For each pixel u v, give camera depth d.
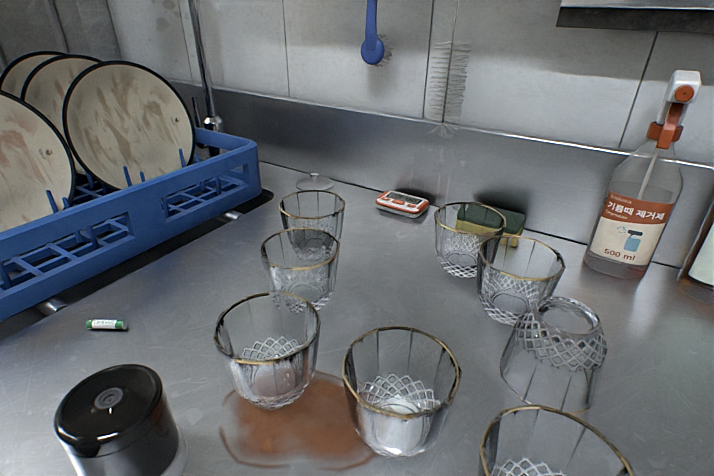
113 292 0.541
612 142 0.591
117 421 0.285
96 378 0.317
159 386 0.311
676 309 0.520
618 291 0.550
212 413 0.386
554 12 0.564
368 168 0.814
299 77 0.832
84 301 0.525
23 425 0.374
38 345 0.459
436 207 0.764
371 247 0.642
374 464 0.345
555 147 0.617
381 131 0.763
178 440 0.339
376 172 0.808
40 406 0.391
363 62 0.744
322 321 0.496
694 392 0.411
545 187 0.649
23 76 0.784
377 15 0.695
